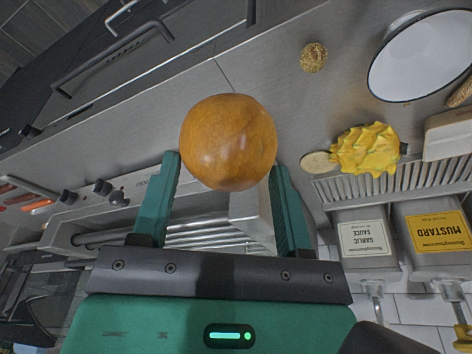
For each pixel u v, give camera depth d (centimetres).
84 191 59.1
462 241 48.1
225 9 39.6
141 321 8.5
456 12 21.9
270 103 36.6
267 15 32.2
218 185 15.5
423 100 34.8
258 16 33.2
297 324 9.4
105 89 48.9
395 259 52.4
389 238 54.7
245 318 9.2
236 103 14.4
